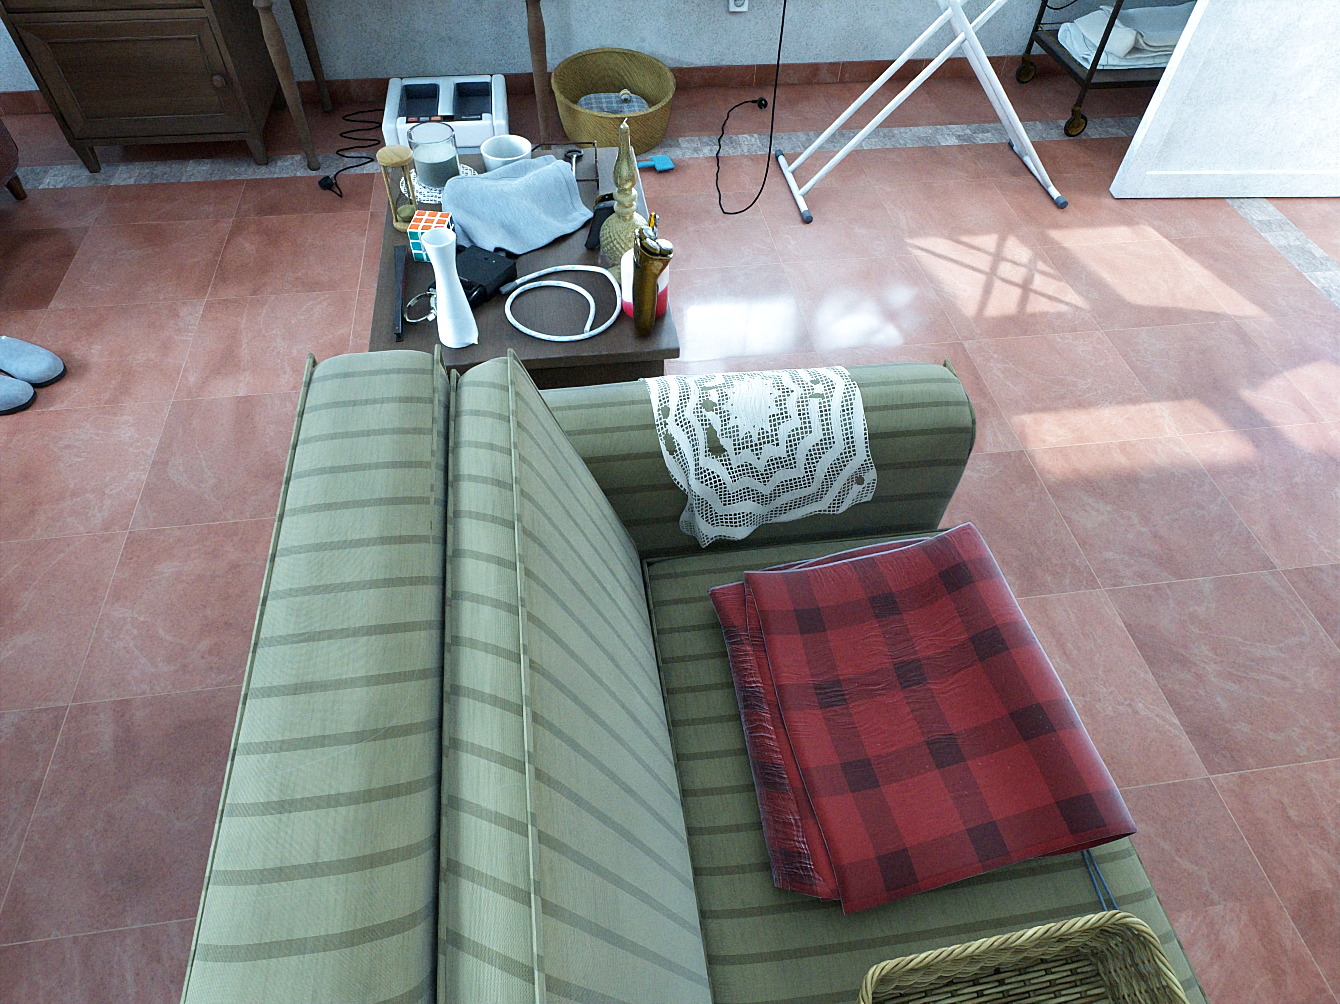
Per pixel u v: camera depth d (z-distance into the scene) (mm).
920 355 2184
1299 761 1495
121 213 2510
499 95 2769
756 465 1144
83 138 2559
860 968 868
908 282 2388
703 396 1146
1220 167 2653
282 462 1889
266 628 677
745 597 1116
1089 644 1638
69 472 1854
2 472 1849
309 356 893
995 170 2805
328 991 501
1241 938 1306
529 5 2419
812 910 902
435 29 2871
